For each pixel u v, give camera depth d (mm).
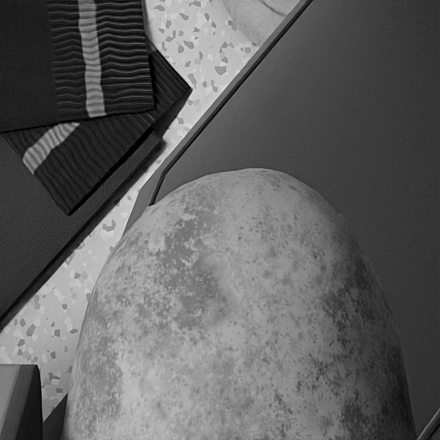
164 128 485
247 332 126
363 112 258
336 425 126
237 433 124
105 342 132
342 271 132
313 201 136
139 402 127
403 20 269
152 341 128
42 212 470
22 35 485
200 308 128
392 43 266
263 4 483
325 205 137
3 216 470
